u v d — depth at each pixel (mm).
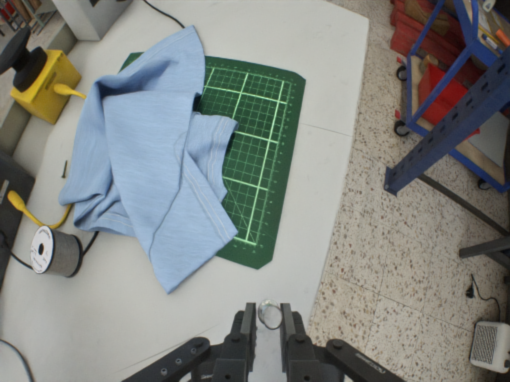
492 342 691
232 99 251
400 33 1176
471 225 995
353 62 270
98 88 203
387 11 1443
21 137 260
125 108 213
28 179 223
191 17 300
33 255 163
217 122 221
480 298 892
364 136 1125
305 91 256
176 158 218
